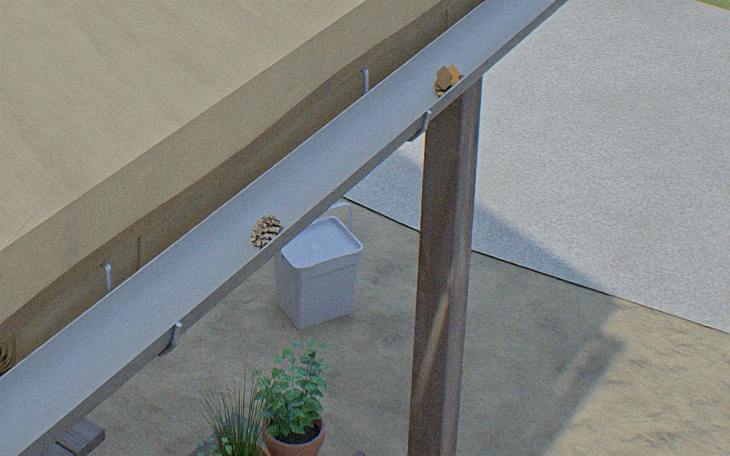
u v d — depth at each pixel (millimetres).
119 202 1669
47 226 1568
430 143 2909
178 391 4836
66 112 1695
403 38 2165
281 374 3119
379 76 2226
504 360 4893
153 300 1742
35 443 1470
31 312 1578
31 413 1574
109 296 1691
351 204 5843
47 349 1613
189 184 1774
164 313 1735
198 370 4933
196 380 4884
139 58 1810
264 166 1996
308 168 1994
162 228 1815
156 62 1813
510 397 4719
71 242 1613
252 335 5093
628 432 4531
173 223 1833
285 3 1988
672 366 4810
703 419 4562
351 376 4861
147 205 1716
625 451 4453
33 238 1553
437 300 3028
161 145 1710
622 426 4558
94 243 1650
